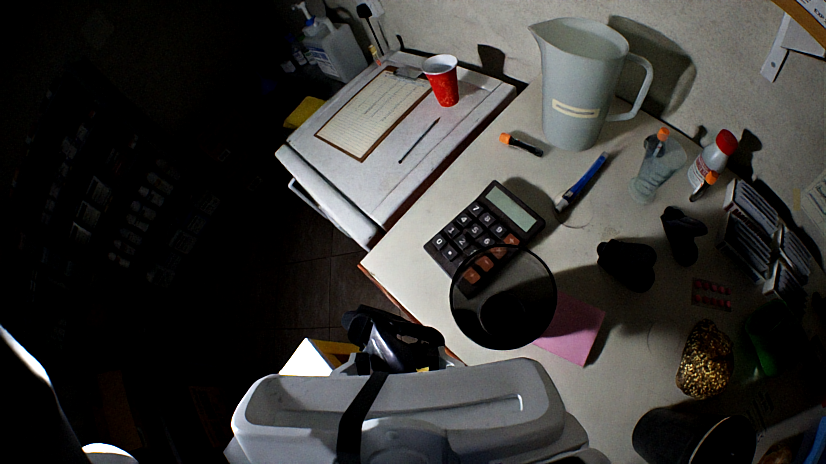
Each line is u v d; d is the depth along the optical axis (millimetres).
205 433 788
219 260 1809
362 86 748
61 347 748
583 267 346
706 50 228
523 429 112
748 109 223
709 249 292
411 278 404
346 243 1549
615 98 444
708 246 294
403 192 545
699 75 272
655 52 314
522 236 372
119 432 394
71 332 1016
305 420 125
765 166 245
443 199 445
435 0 568
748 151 268
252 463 99
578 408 275
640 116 414
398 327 224
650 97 393
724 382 187
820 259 161
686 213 325
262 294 1564
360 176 594
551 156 427
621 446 233
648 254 277
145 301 1626
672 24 247
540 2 402
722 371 192
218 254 1839
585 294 331
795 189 193
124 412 478
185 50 1219
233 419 105
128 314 1403
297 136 730
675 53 283
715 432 105
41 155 509
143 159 1377
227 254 1805
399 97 671
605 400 268
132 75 980
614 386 272
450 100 595
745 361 203
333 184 611
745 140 262
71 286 875
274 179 1976
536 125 460
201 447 759
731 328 235
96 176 999
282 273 1586
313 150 679
